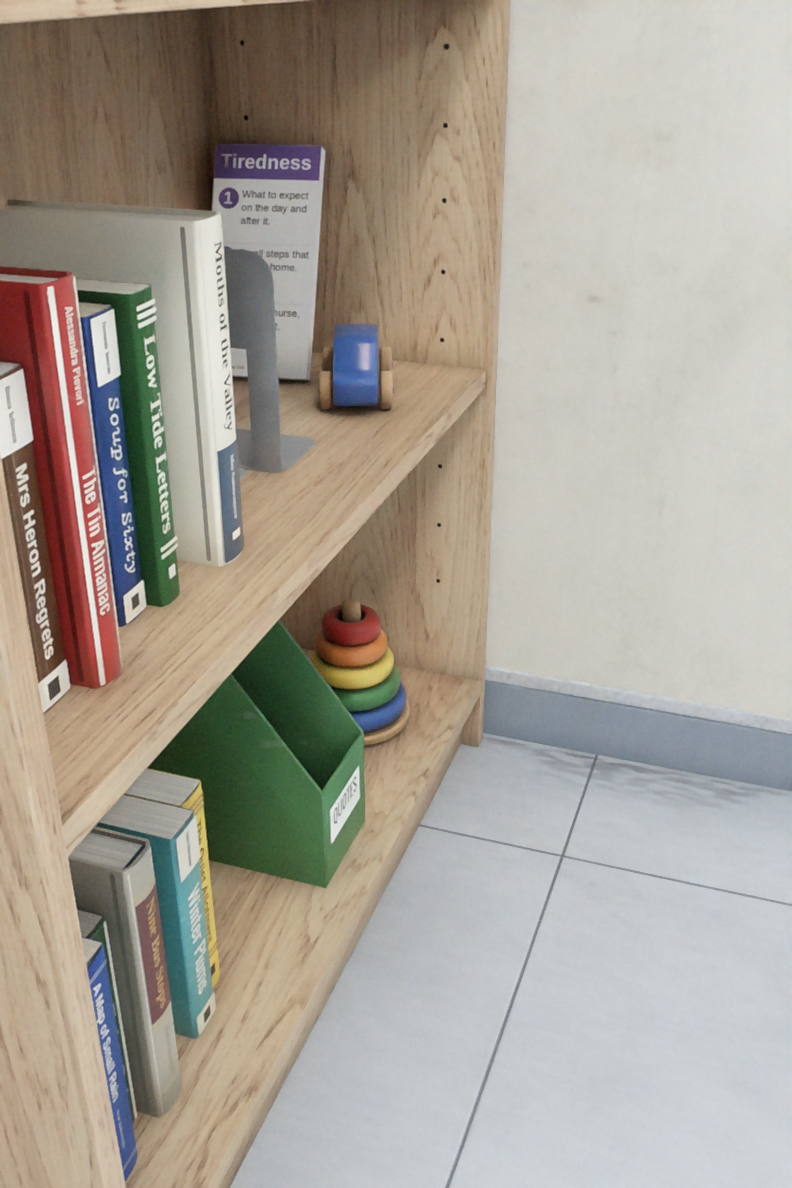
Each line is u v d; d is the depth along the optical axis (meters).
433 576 1.259
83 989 0.568
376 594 1.293
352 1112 0.914
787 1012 1.000
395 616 1.297
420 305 1.131
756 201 1.029
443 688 1.283
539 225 1.099
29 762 0.496
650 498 1.182
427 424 1.003
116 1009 0.755
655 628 1.244
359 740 1.033
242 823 1.005
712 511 1.167
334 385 1.002
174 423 0.732
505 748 1.338
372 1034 0.981
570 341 1.138
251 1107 0.815
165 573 0.715
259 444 0.901
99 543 0.614
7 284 0.546
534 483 1.216
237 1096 0.822
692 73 1.000
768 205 1.027
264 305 0.849
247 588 0.743
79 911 0.728
